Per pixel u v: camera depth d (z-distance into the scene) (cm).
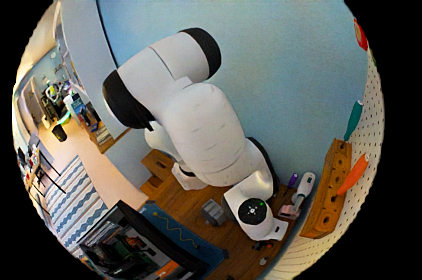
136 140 135.4
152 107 22.0
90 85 90.6
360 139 18.9
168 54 22.1
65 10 50.6
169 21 53.0
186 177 69.3
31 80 271.5
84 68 83.1
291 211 47.6
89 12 68.5
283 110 47.6
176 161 66.4
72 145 257.8
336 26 20.3
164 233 57.0
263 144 63.0
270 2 29.2
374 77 10.9
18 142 172.5
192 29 24.7
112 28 79.2
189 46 23.2
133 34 70.9
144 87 21.4
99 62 90.9
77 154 232.9
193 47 23.4
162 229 58.7
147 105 21.8
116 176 186.1
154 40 64.8
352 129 20.2
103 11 73.5
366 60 16.6
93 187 173.8
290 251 27.8
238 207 33.2
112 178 184.1
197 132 19.6
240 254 44.0
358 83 23.3
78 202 152.9
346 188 13.5
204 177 24.9
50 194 157.9
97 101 98.3
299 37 30.6
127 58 89.3
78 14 62.2
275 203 58.3
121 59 95.1
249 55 44.0
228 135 21.1
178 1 44.7
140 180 149.8
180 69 22.9
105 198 160.0
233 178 25.6
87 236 37.8
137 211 61.2
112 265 35.3
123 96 20.7
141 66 21.5
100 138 117.7
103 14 75.6
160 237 43.7
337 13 17.1
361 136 18.6
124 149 127.2
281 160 61.3
